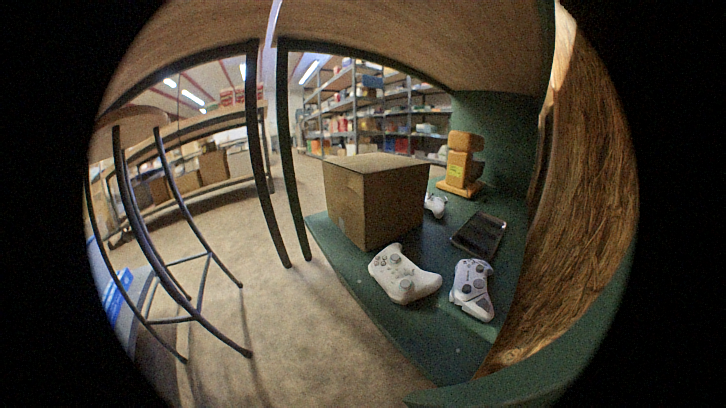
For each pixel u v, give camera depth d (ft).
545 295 0.432
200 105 12.871
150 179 2.290
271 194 4.640
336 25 0.917
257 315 1.239
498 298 0.692
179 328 0.597
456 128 3.160
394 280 0.873
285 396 0.522
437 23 0.745
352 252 1.292
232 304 1.269
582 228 0.261
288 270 1.935
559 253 0.482
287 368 0.786
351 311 1.432
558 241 0.562
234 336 0.913
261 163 1.381
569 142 0.531
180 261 0.912
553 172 1.089
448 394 0.231
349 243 1.401
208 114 2.579
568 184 0.565
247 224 2.987
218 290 1.382
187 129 2.334
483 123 2.546
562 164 0.749
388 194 1.177
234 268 1.813
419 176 1.329
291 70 13.823
